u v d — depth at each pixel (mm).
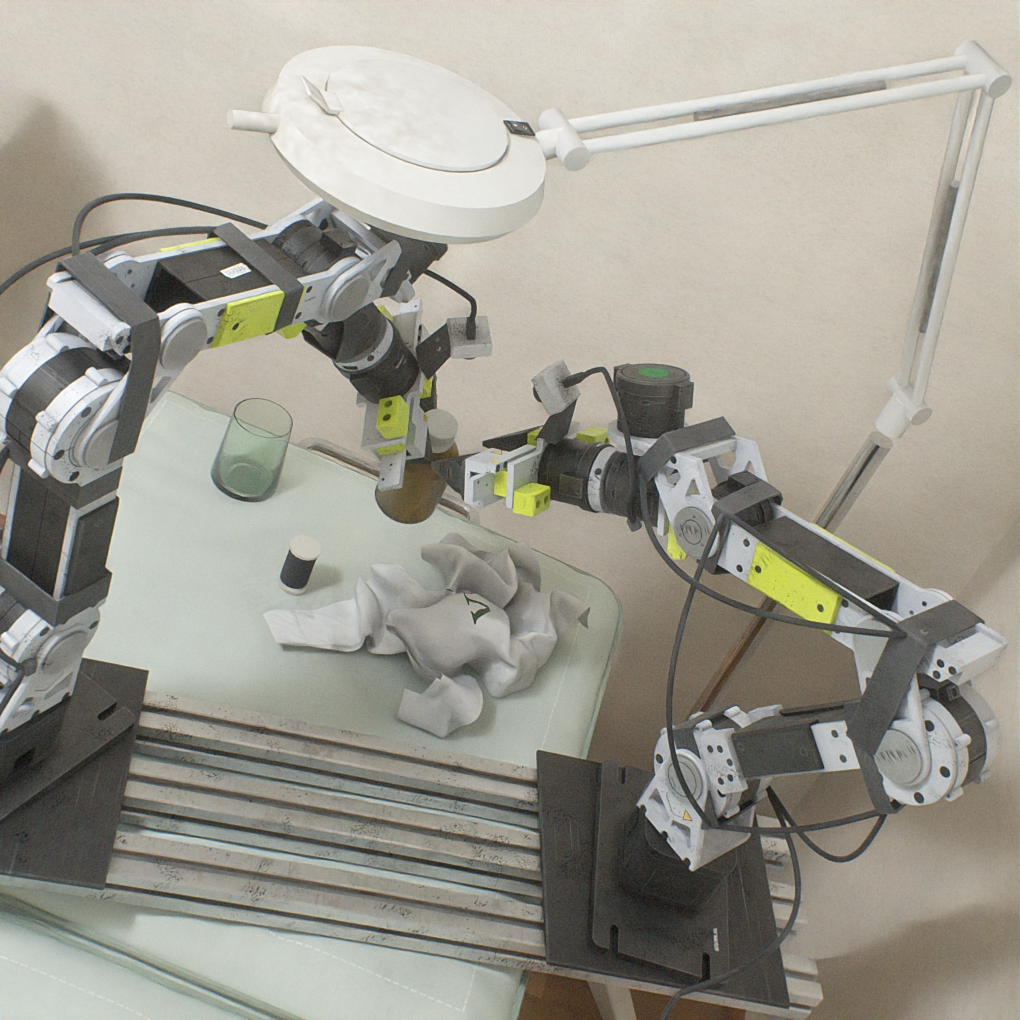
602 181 1895
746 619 2235
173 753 1430
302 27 1870
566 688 1677
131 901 1316
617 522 2187
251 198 2019
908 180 1810
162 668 1511
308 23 1865
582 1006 2216
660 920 1422
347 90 1122
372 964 1359
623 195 1899
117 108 1989
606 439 1458
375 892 1361
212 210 1264
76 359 1073
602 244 1943
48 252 2140
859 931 1955
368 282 1245
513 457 1375
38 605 1195
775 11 1735
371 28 1851
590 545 2221
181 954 1329
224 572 1631
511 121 1185
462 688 1547
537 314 2022
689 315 1973
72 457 1080
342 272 1216
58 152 2046
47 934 1309
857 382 1975
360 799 1479
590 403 2082
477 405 2126
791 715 1332
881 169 1810
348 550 1713
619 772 1547
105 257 1085
